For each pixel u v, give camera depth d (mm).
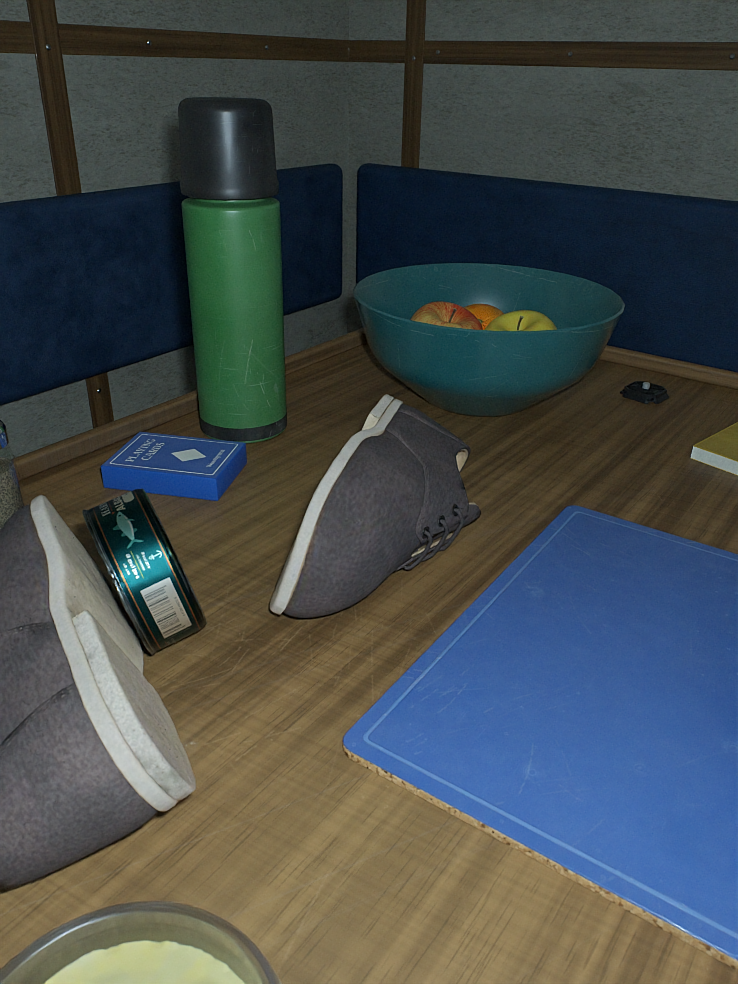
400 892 317
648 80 1231
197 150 579
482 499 606
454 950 297
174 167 1271
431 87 1443
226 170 581
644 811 347
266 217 608
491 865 329
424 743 379
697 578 507
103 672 310
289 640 454
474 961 293
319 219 1511
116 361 1229
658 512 594
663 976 290
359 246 1599
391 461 490
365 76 1513
